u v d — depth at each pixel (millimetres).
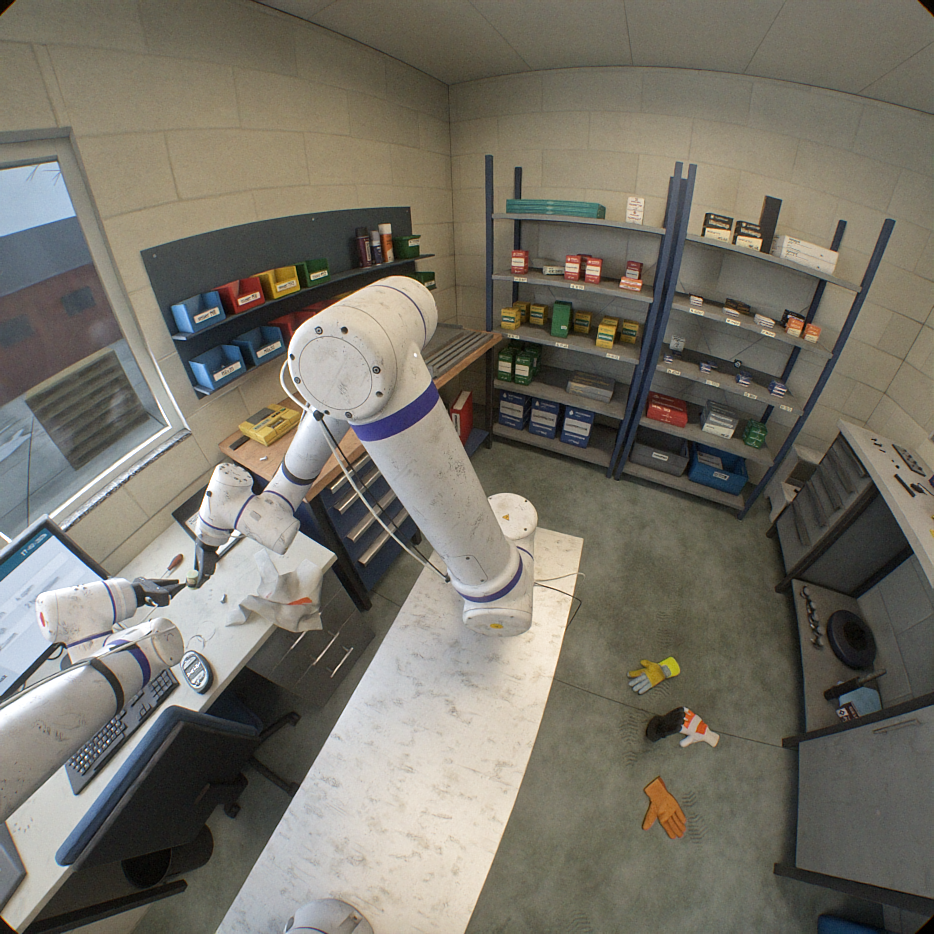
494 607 640
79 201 463
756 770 805
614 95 1142
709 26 555
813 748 676
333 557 960
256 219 966
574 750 1033
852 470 1026
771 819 640
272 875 361
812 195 955
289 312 1272
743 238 1102
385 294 381
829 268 932
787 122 807
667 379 2086
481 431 2424
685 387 2047
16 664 392
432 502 476
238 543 982
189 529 1015
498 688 737
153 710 530
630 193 1487
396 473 446
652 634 1387
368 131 1180
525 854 739
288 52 671
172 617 749
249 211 925
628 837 737
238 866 615
